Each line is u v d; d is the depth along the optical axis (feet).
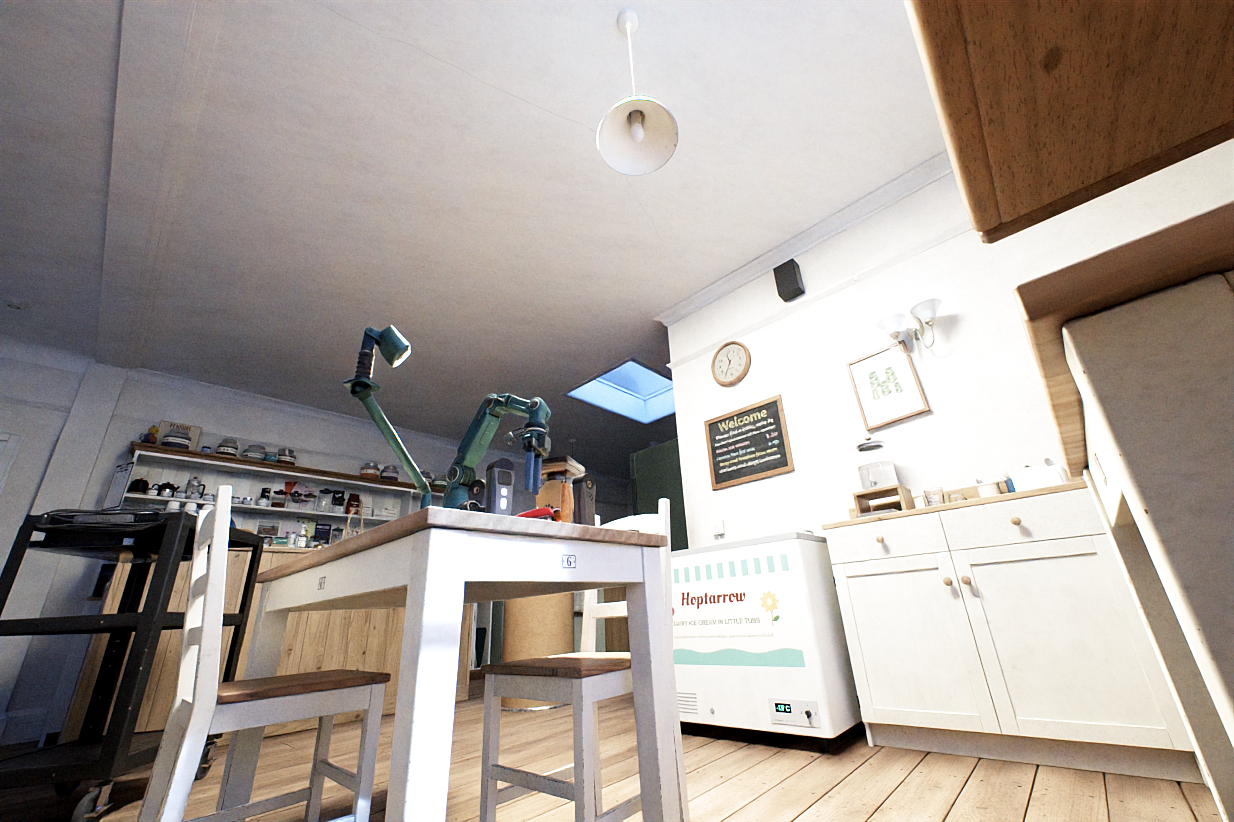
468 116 7.734
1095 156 0.767
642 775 3.658
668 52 7.028
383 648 11.895
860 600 7.097
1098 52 0.617
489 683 4.372
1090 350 1.014
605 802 5.263
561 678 3.818
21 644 11.279
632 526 5.469
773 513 9.871
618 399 19.619
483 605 19.391
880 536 6.983
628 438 22.375
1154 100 0.683
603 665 3.833
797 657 6.872
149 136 7.606
